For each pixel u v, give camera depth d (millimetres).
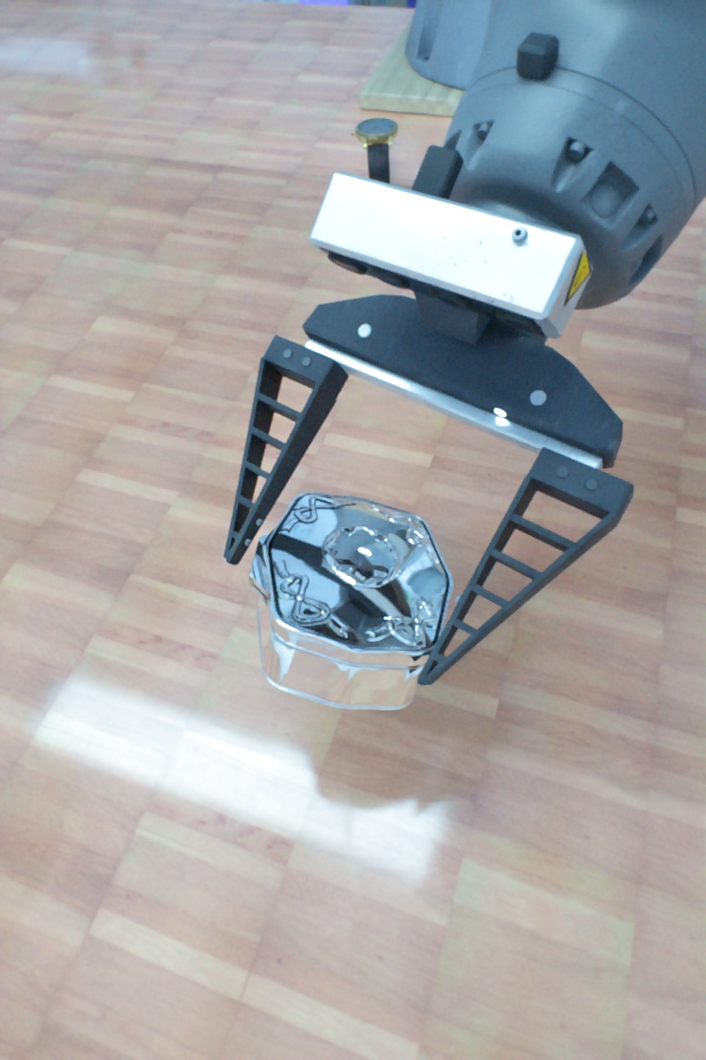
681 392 474
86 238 640
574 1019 279
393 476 449
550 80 227
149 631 396
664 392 475
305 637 248
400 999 287
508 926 299
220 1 967
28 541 440
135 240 632
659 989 283
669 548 403
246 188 670
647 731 343
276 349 297
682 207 246
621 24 222
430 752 345
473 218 204
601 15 223
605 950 292
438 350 264
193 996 293
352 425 478
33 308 583
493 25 259
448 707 357
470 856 316
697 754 335
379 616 258
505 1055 274
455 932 299
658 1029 275
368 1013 285
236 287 579
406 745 348
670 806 322
